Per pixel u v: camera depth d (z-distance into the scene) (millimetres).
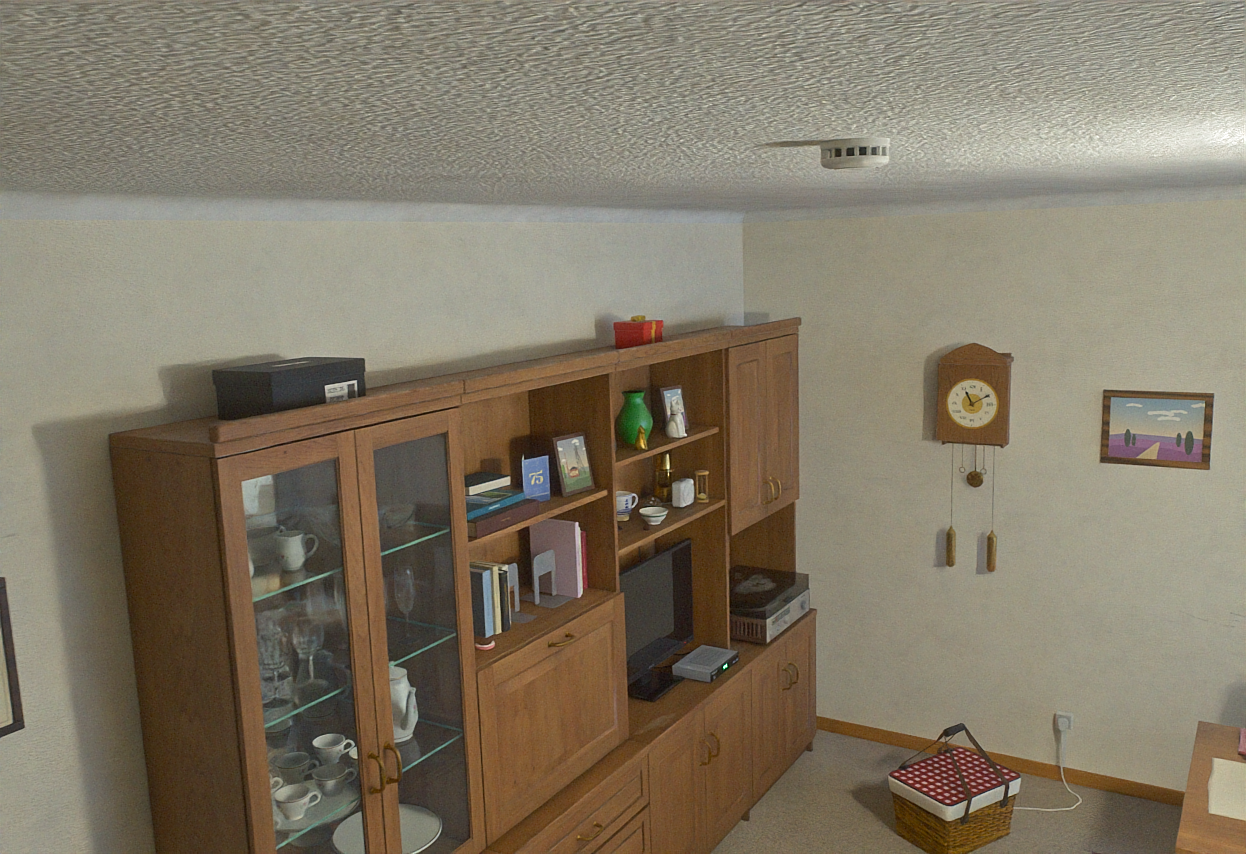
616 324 4051
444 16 747
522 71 984
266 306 2814
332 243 2995
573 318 4032
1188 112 1530
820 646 5365
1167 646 4515
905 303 4866
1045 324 4566
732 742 4358
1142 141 1994
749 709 4481
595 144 1679
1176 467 4372
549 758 3377
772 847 4385
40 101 1056
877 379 4992
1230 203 4142
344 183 2327
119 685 2516
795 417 4930
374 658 2682
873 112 1394
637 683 4212
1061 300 4518
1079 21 846
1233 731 3583
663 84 1092
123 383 2479
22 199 2239
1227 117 1619
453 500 2905
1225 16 848
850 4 756
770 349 4644
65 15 704
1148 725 4605
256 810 2392
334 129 1366
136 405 2511
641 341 4001
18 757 2321
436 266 3366
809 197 3881
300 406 2564
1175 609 4476
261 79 976
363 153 1687
